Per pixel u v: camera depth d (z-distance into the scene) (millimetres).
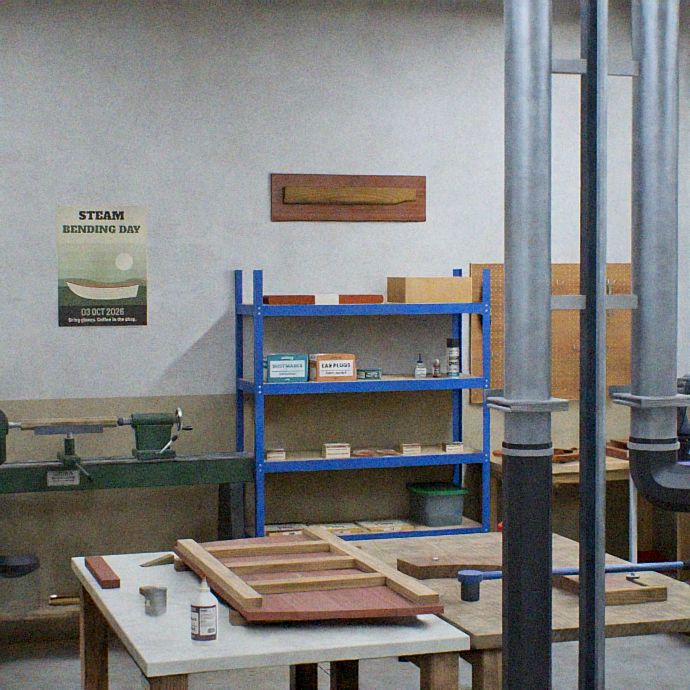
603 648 3284
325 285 7946
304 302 7510
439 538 5902
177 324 7722
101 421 7303
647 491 3319
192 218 7721
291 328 7901
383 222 8026
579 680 3343
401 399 8099
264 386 7436
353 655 4237
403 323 8084
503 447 3262
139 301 7655
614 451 8042
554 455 7877
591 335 3280
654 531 8587
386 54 7990
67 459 7088
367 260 8009
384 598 4549
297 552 5268
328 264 7946
